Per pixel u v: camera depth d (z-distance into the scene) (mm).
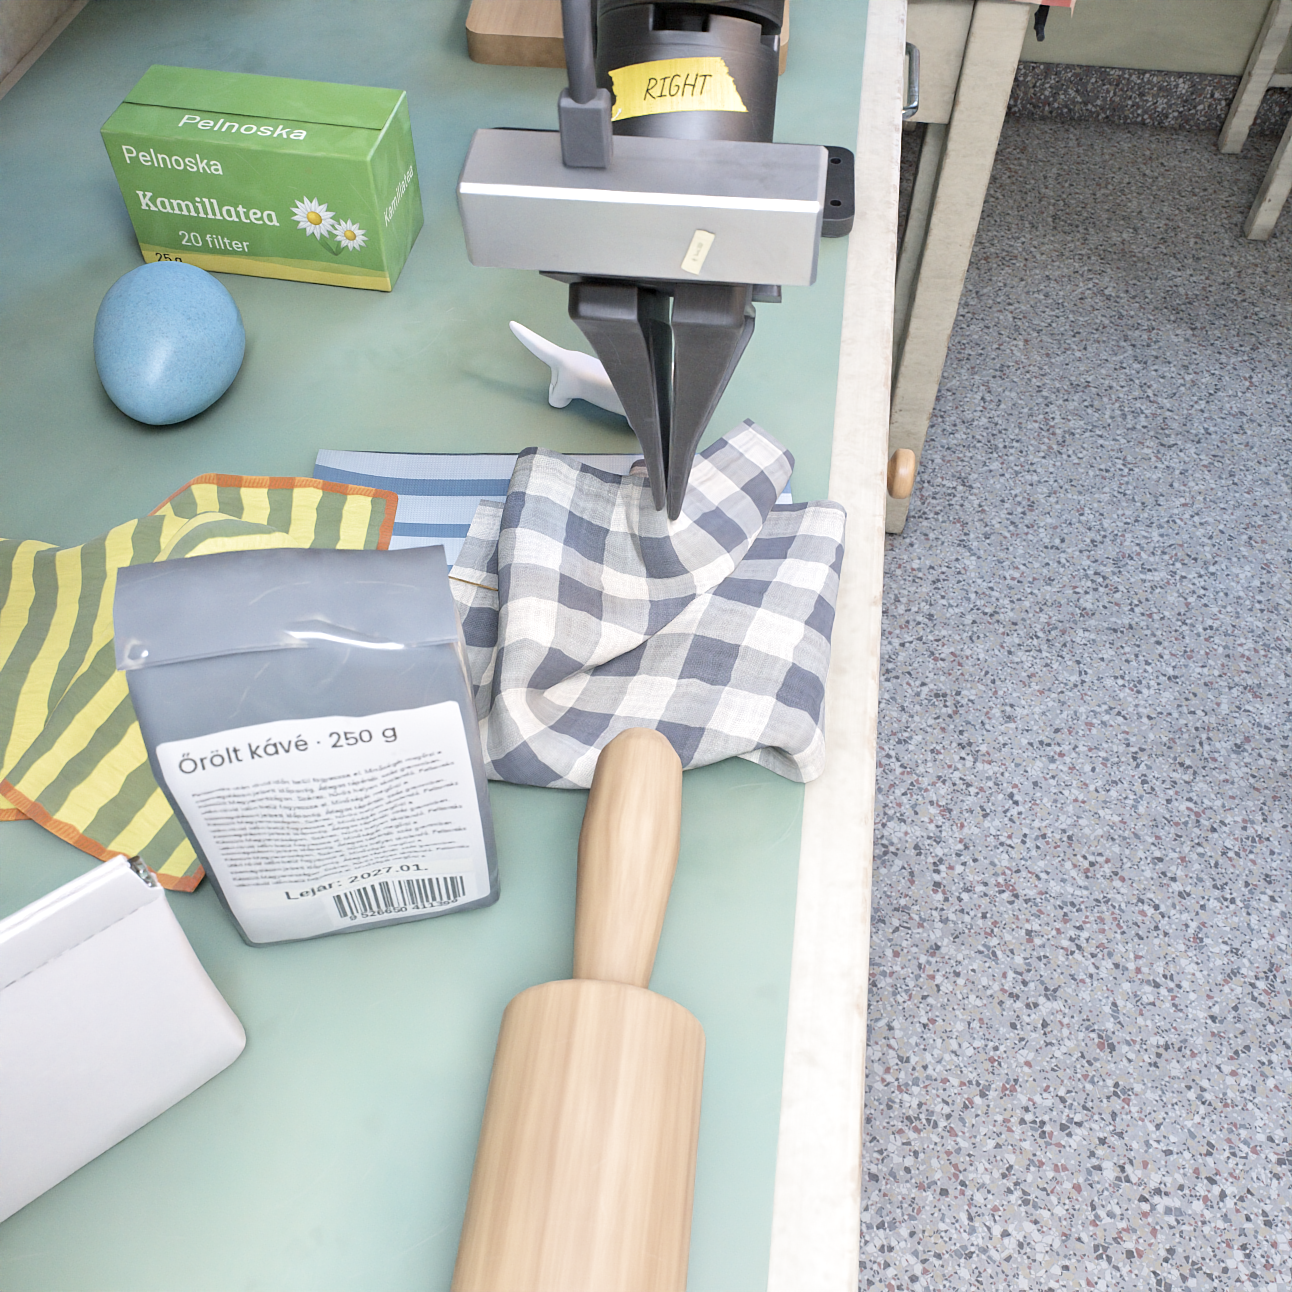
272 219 601
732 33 376
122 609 309
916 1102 1249
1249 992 1325
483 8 772
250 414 568
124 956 319
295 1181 364
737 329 371
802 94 748
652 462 448
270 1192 362
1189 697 1563
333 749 331
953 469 1813
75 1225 356
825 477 547
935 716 1541
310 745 329
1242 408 1900
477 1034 391
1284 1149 1227
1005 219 2205
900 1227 1178
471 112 732
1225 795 1475
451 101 739
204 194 597
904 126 2296
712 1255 353
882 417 575
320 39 782
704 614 463
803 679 450
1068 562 1702
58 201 670
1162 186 2271
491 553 511
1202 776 1491
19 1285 347
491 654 476
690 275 327
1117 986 1327
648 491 472
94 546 490
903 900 1386
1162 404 1904
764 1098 380
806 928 416
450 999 398
